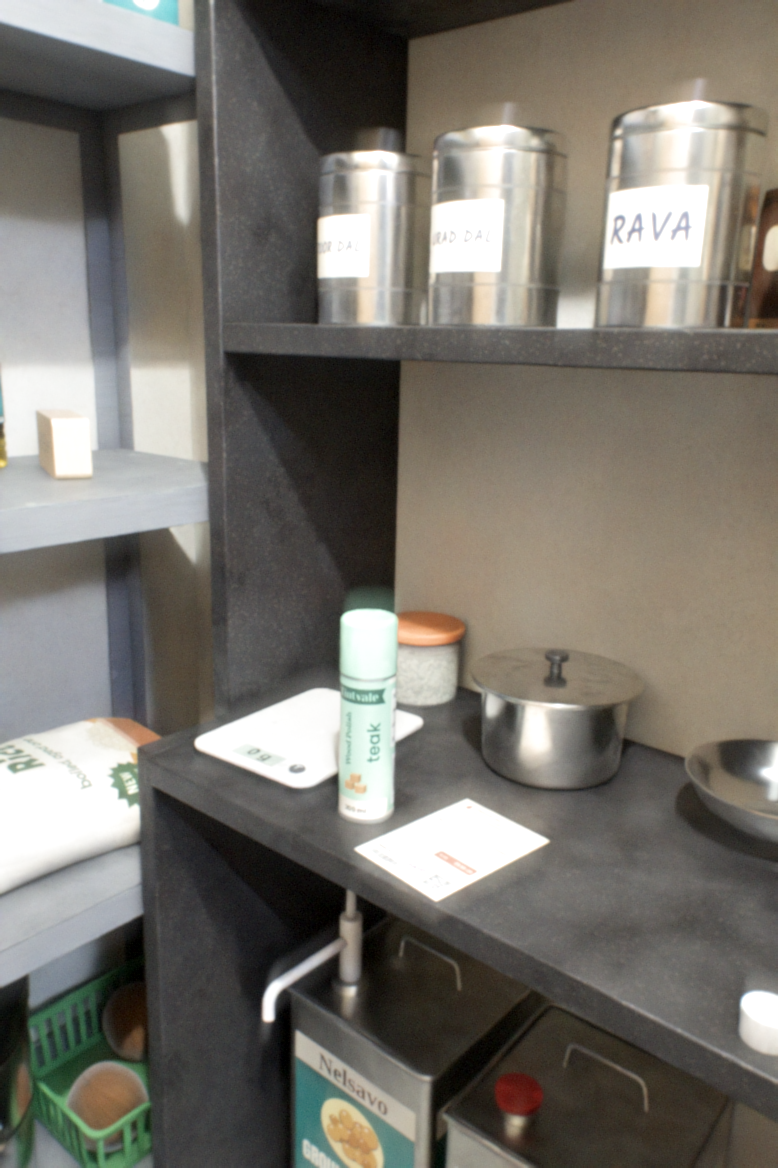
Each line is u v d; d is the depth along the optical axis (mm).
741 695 1007
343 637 864
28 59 1070
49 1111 1324
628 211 762
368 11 1037
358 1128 1172
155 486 1079
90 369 1388
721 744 956
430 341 822
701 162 730
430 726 1126
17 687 1393
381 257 958
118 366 1394
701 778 926
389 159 936
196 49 949
